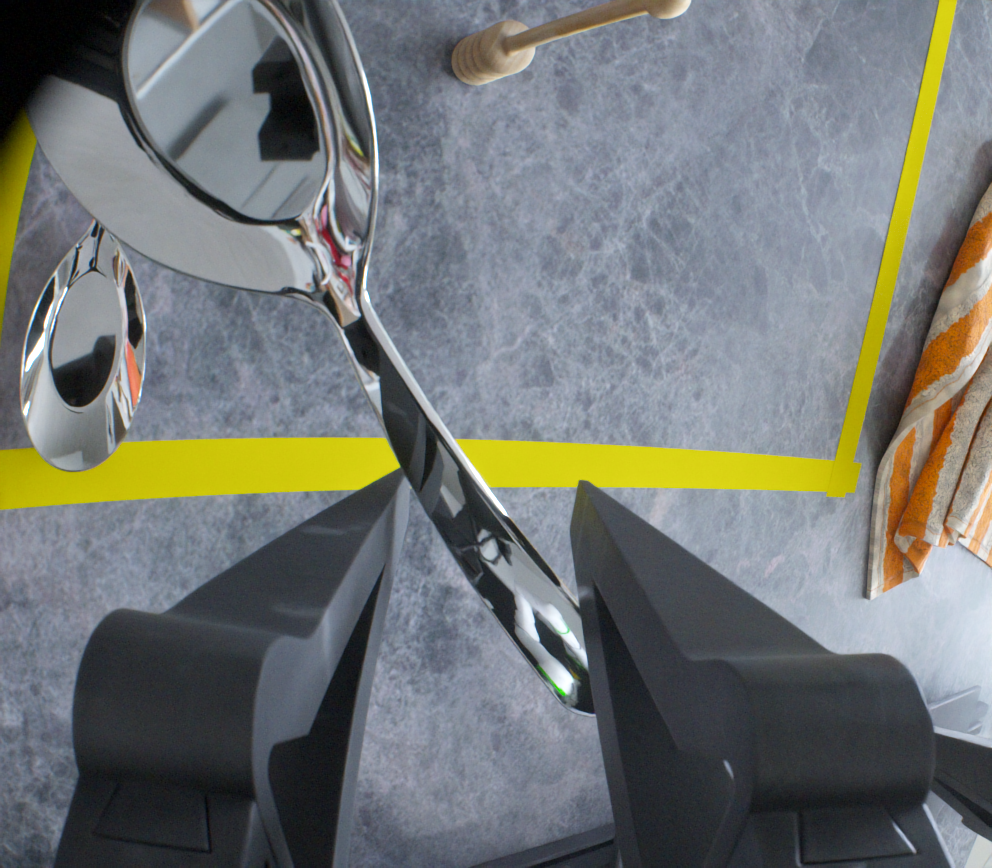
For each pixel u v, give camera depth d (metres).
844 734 0.074
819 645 0.096
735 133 0.312
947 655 0.663
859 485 0.477
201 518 0.210
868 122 0.368
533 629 0.135
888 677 0.079
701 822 0.107
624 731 0.110
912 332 0.463
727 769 0.113
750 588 0.435
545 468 0.310
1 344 0.134
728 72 0.294
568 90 0.248
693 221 0.316
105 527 0.183
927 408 0.462
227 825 0.052
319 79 0.067
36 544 0.164
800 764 0.072
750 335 0.367
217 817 0.052
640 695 0.114
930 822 0.076
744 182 0.327
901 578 0.543
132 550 0.193
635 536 0.114
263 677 0.057
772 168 0.335
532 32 0.187
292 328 0.212
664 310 0.324
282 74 0.064
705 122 0.298
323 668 0.078
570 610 0.133
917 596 0.583
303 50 0.063
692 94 0.287
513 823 0.363
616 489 0.342
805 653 0.092
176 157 0.067
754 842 0.070
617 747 0.109
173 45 0.055
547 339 0.288
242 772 0.054
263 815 0.057
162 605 0.206
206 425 0.201
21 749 0.171
